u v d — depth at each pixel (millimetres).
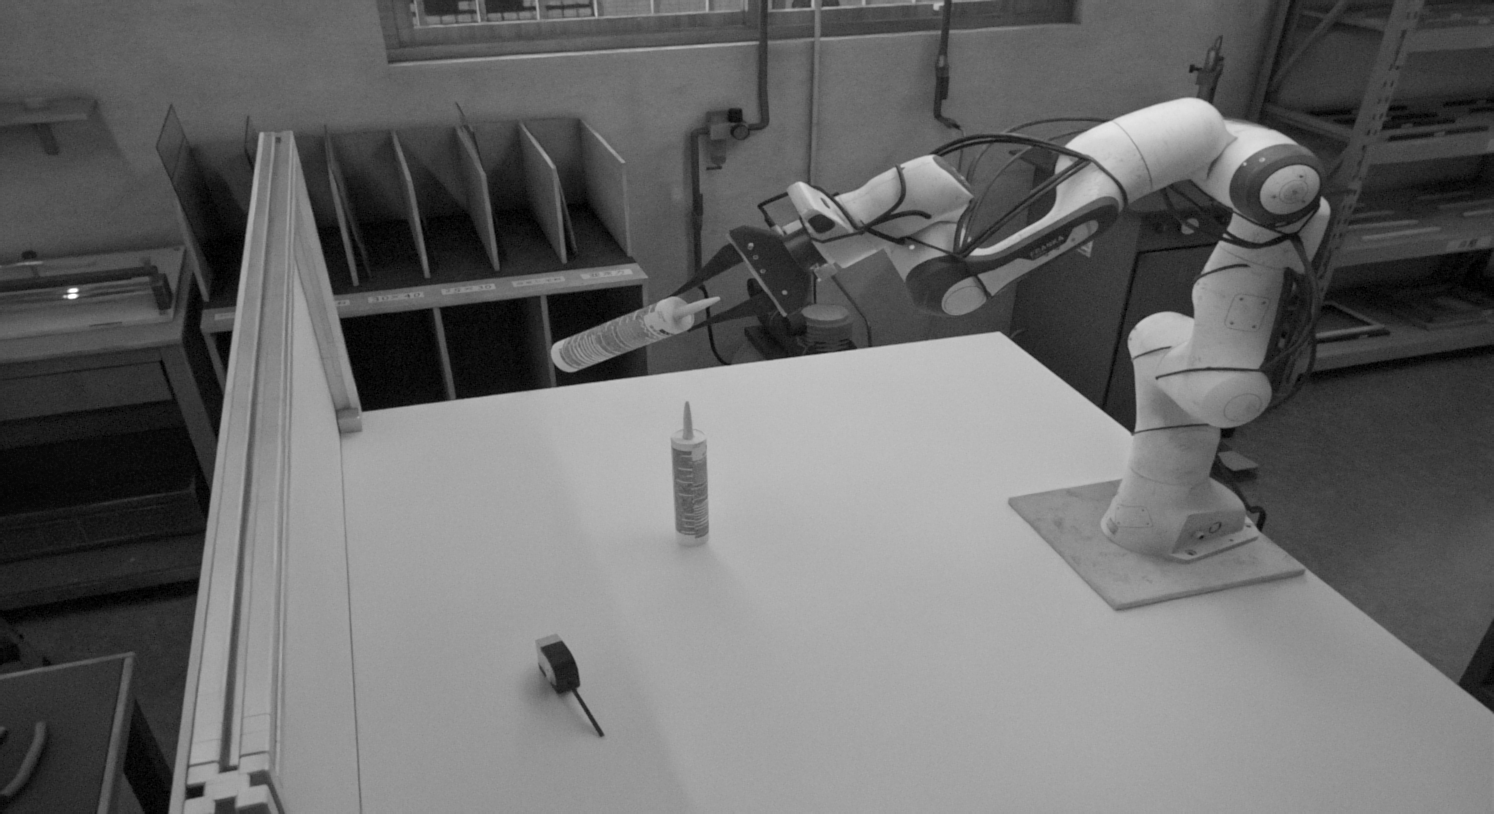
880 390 2206
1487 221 3610
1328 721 1418
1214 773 1343
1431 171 3899
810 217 1305
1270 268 1440
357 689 1472
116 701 1371
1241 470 3230
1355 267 4061
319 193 2819
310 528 1364
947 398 2176
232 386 1020
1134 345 1637
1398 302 3898
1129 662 1514
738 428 2074
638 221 3146
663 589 1655
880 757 1366
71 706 1361
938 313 1366
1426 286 4021
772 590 1652
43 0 2440
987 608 1615
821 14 3014
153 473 2986
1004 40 3150
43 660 2483
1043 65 3230
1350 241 3448
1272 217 1348
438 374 3108
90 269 2629
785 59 2999
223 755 639
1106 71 3301
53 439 3019
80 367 2306
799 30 3014
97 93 2574
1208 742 1387
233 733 654
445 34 2802
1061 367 3307
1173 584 1643
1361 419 3513
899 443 2025
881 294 3529
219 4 2542
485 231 2625
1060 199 1342
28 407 2327
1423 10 3234
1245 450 3348
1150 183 1356
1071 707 1440
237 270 2610
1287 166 1306
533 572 1692
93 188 2688
